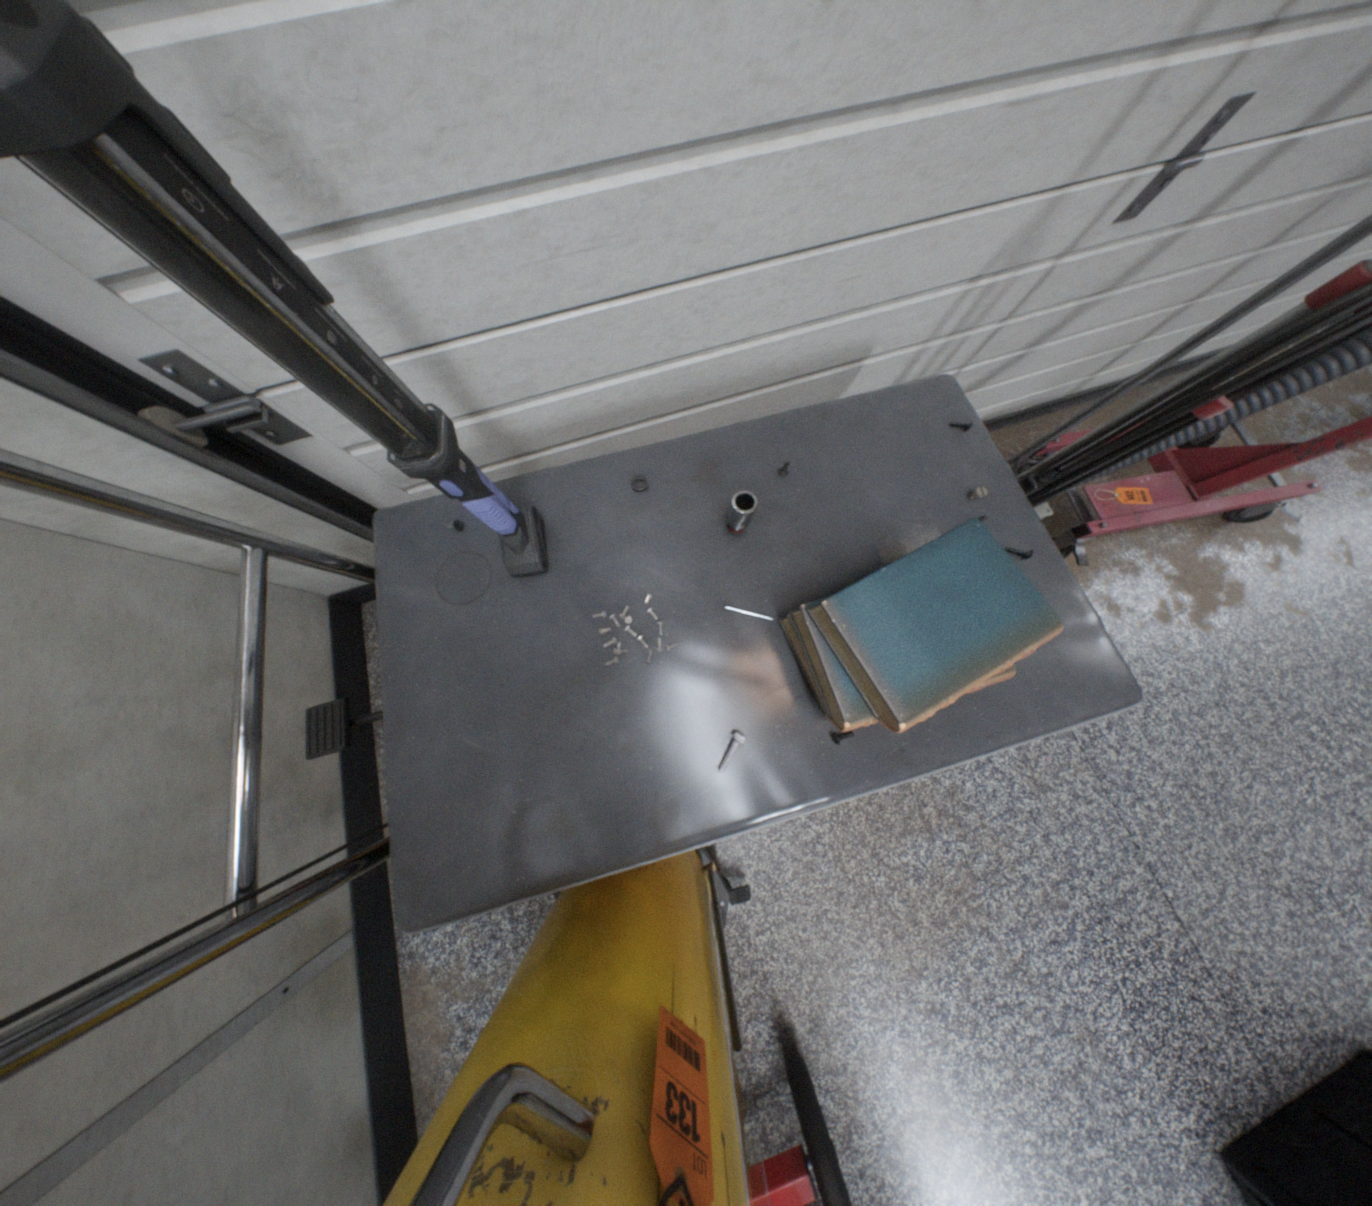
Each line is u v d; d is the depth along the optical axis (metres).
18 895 0.372
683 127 0.286
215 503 0.520
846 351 0.584
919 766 0.348
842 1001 0.708
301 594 0.796
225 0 0.187
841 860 0.775
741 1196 0.235
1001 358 0.754
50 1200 0.333
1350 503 0.990
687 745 0.355
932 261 0.476
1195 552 0.956
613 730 0.359
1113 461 0.514
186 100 0.208
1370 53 0.397
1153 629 0.902
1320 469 1.020
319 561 0.382
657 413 0.579
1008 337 0.690
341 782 0.745
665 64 0.253
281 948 0.567
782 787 0.344
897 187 0.377
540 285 0.357
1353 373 1.111
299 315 0.151
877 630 0.274
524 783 0.348
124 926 0.430
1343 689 0.855
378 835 0.783
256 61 0.204
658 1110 0.218
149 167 0.107
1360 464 1.023
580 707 0.366
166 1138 0.407
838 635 0.285
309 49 0.206
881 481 0.432
